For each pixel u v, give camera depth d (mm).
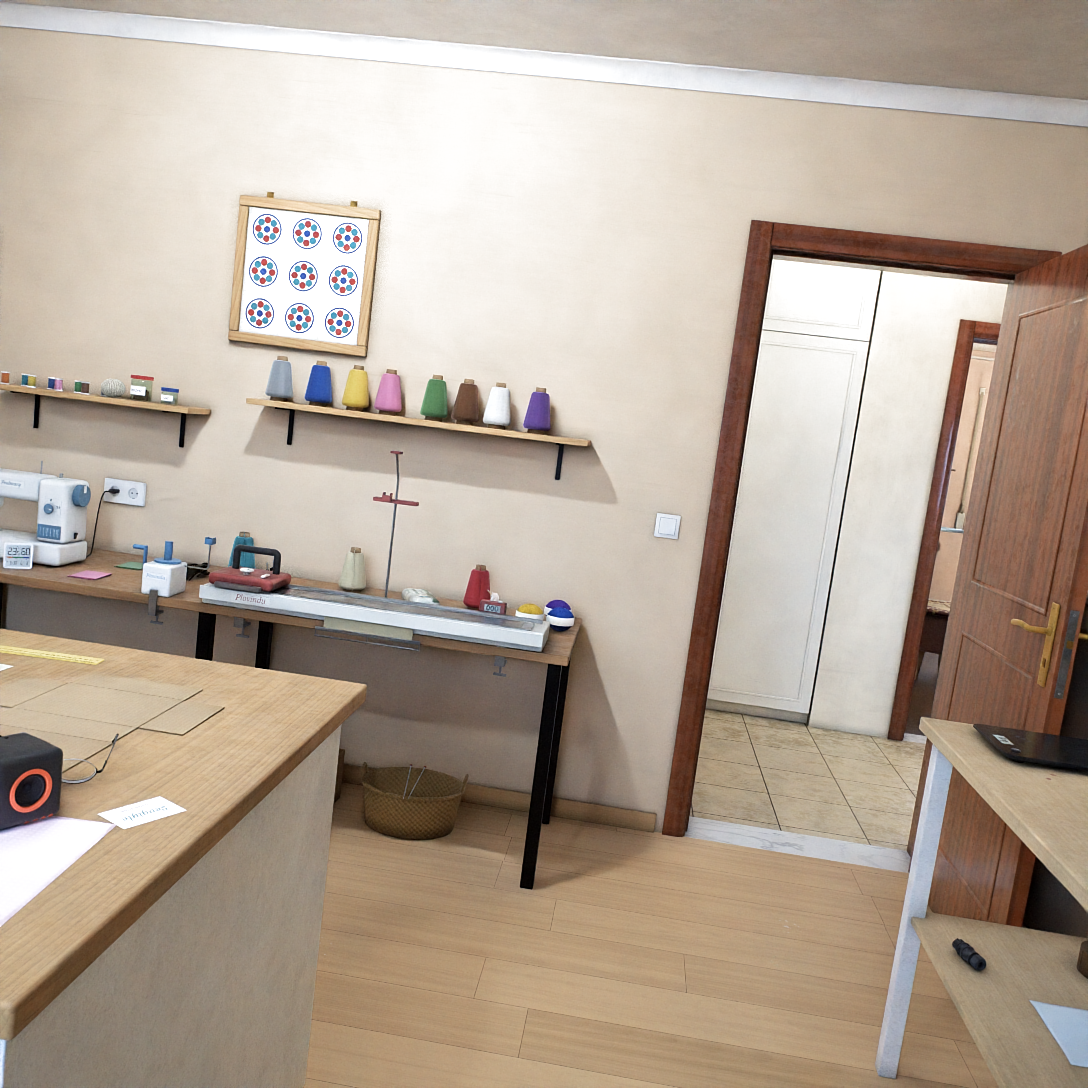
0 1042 866
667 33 2952
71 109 3464
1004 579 2927
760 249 3256
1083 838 1595
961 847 2977
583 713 3509
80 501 3221
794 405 4970
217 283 3477
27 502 3645
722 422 3332
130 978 1094
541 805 2948
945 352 4857
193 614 3625
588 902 2948
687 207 3279
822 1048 2369
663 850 3382
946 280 4820
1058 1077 1700
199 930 1274
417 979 2445
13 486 3206
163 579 2964
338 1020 2246
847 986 2660
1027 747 2028
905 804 4139
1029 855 2570
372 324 3435
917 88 3117
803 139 3217
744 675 5149
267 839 1493
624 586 3443
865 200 3217
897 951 2273
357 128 3366
